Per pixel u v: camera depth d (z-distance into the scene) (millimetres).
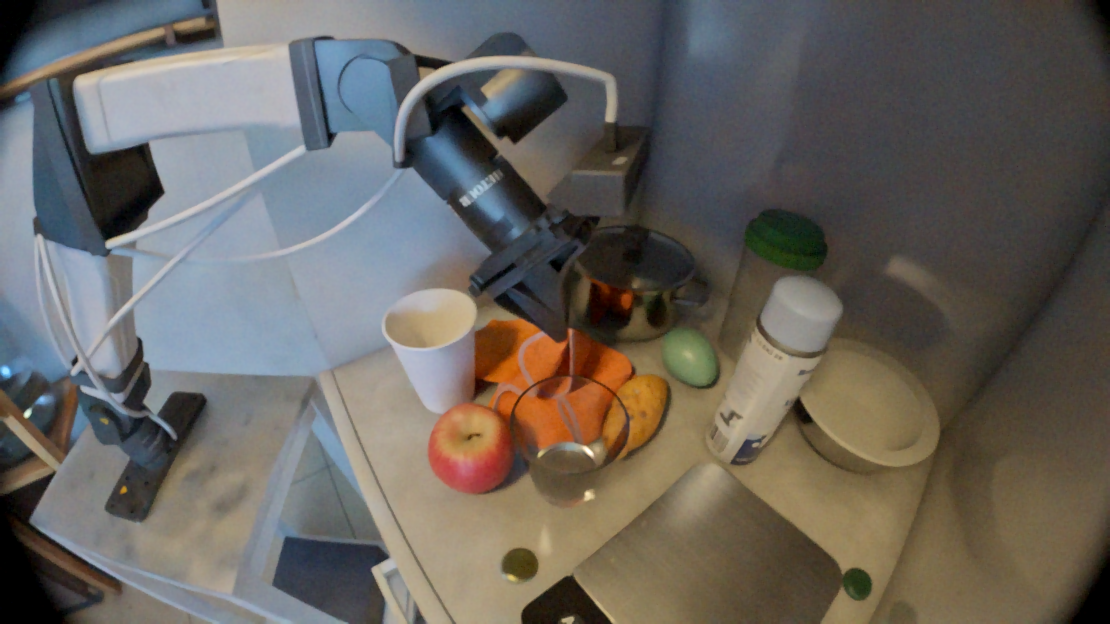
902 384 354
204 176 755
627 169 199
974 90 252
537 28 391
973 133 268
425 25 320
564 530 305
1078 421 128
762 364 285
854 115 361
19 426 366
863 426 370
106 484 292
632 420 352
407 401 408
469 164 259
